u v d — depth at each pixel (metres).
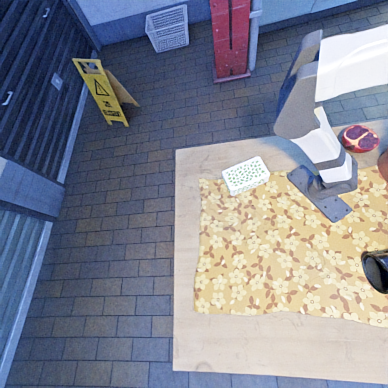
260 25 2.065
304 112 0.299
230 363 0.482
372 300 0.478
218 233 0.610
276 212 0.601
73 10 2.257
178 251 0.613
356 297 0.485
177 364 0.501
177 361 0.504
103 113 1.960
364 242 0.527
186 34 2.234
